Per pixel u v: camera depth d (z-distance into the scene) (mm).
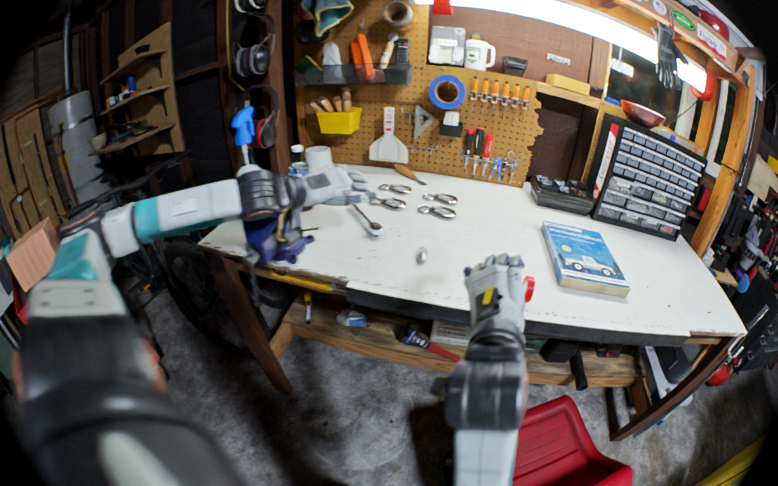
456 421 218
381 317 1279
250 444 959
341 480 882
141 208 311
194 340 1388
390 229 764
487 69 919
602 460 507
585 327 484
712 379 832
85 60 1103
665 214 758
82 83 1207
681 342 430
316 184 489
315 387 1254
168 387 1097
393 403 1205
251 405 1126
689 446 643
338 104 905
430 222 801
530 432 687
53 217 1300
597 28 520
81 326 85
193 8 977
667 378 830
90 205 652
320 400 1197
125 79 1224
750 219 728
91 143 1116
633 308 512
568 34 722
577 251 653
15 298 342
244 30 1066
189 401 1066
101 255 225
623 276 566
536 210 901
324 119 977
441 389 310
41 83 691
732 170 465
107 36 1051
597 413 1044
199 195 363
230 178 1674
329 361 1386
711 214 623
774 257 607
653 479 607
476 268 403
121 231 286
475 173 1077
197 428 95
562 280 573
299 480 859
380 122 1052
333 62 835
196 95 1351
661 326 453
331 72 858
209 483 58
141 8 936
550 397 1177
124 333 108
